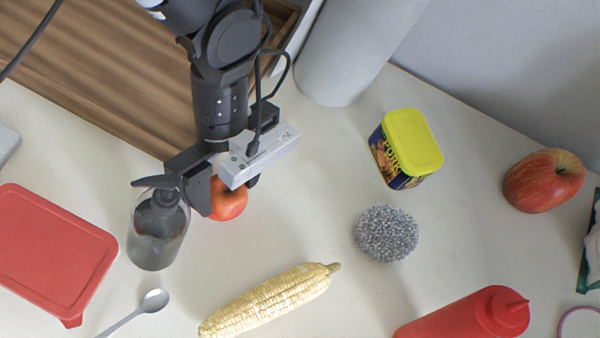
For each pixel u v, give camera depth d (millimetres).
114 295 726
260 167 599
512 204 738
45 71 806
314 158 772
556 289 718
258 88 548
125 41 817
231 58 535
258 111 549
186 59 807
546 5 650
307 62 759
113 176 770
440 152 716
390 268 729
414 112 731
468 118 783
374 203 753
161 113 785
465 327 567
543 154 696
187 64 805
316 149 775
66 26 825
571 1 632
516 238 736
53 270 666
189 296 724
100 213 756
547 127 766
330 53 714
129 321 717
